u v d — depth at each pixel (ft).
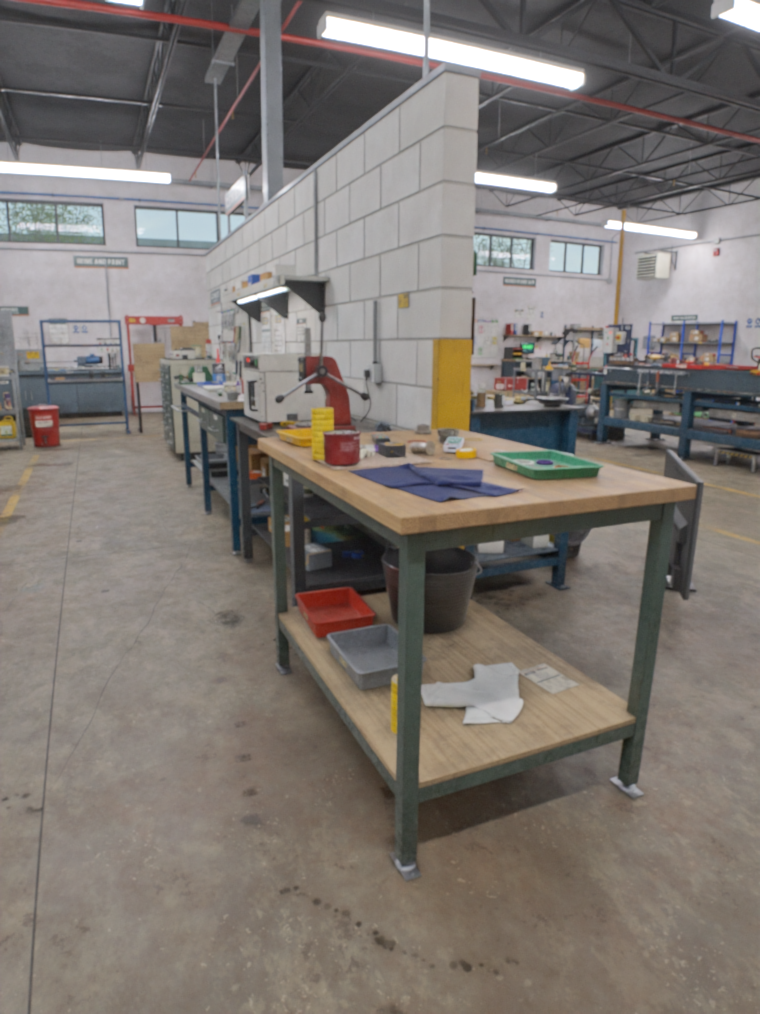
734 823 5.213
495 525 4.362
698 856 4.870
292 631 7.108
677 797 5.553
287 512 12.450
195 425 21.957
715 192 41.796
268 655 8.206
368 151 9.965
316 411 5.663
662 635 8.789
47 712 6.824
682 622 9.206
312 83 26.068
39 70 23.836
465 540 4.292
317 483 5.380
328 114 29.383
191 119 30.030
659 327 47.491
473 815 5.373
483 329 46.424
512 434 9.721
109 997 3.734
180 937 4.176
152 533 13.512
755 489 18.105
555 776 5.869
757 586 10.600
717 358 41.586
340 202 11.231
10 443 26.148
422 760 4.879
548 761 5.120
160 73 22.236
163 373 23.292
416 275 8.925
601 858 4.880
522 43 17.339
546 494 4.558
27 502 16.141
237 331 18.671
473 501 4.339
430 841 5.080
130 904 4.427
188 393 14.880
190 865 4.802
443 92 7.792
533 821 5.296
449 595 6.882
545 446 10.021
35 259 34.389
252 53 20.314
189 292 38.014
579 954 4.061
